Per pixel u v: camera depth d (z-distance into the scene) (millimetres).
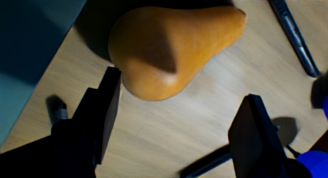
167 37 163
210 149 302
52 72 211
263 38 256
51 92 218
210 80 260
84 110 111
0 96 133
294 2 248
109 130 124
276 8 234
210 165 298
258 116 118
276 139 107
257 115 120
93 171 82
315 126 339
